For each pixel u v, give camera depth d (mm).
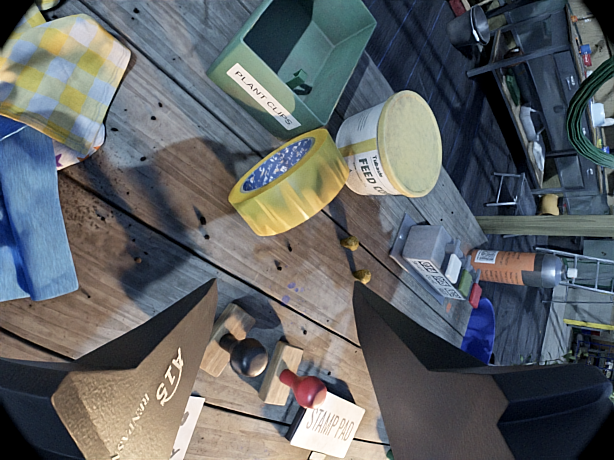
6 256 185
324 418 371
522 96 2797
